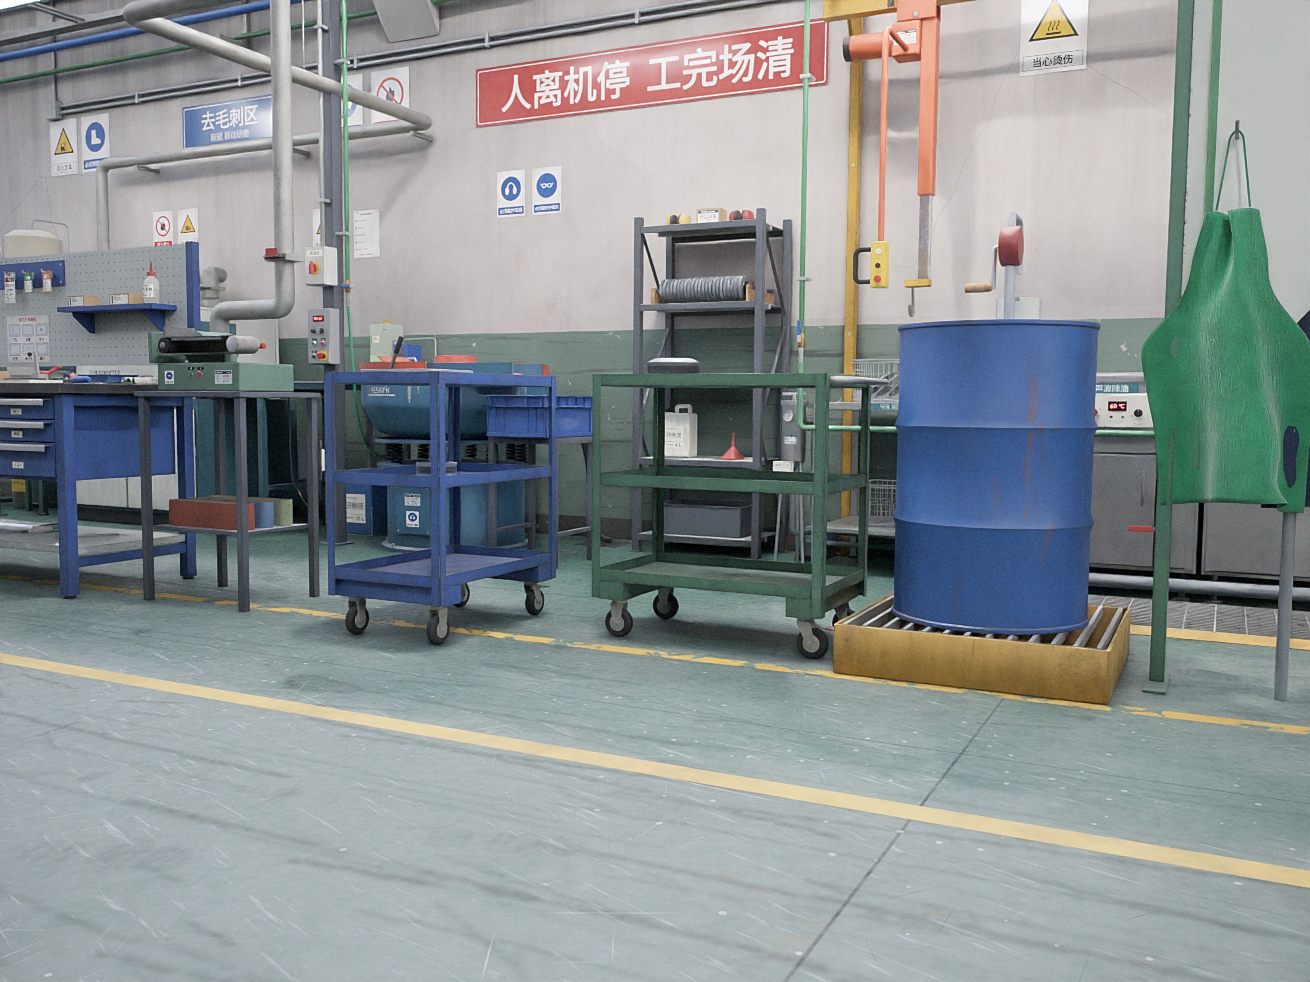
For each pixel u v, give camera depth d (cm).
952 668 321.6
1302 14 301.5
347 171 610.6
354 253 736.7
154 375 696.1
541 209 671.6
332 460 379.6
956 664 321.0
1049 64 540.8
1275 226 307.5
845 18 544.6
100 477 467.0
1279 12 303.9
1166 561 324.2
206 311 701.0
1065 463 321.6
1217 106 310.4
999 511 320.4
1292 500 305.6
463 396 572.3
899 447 346.5
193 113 792.3
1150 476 465.2
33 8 785.1
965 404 321.9
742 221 568.2
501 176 682.5
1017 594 321.5
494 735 272.3
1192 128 314.9
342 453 627.0
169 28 512.4
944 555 328.3
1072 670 307.1
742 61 609.3
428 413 573.9
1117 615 352.6
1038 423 317.5
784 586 353.4
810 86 593.5
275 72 454.6
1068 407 320.6
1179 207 316.8
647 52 633.9
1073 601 328.0
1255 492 298.1
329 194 612.5
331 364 619.7
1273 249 308.1
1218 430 307.4
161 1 480.0
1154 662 327.4
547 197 669.2
